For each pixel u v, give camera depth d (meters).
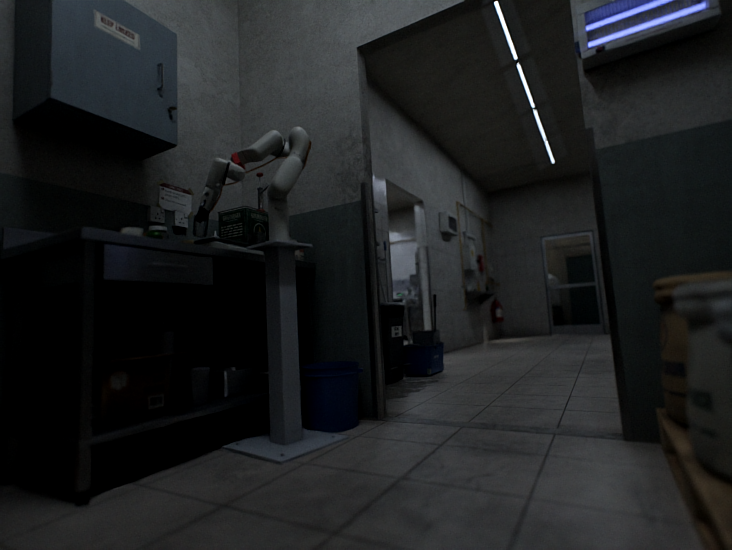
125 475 1.577
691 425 1.012
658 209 1.669
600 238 1.762
